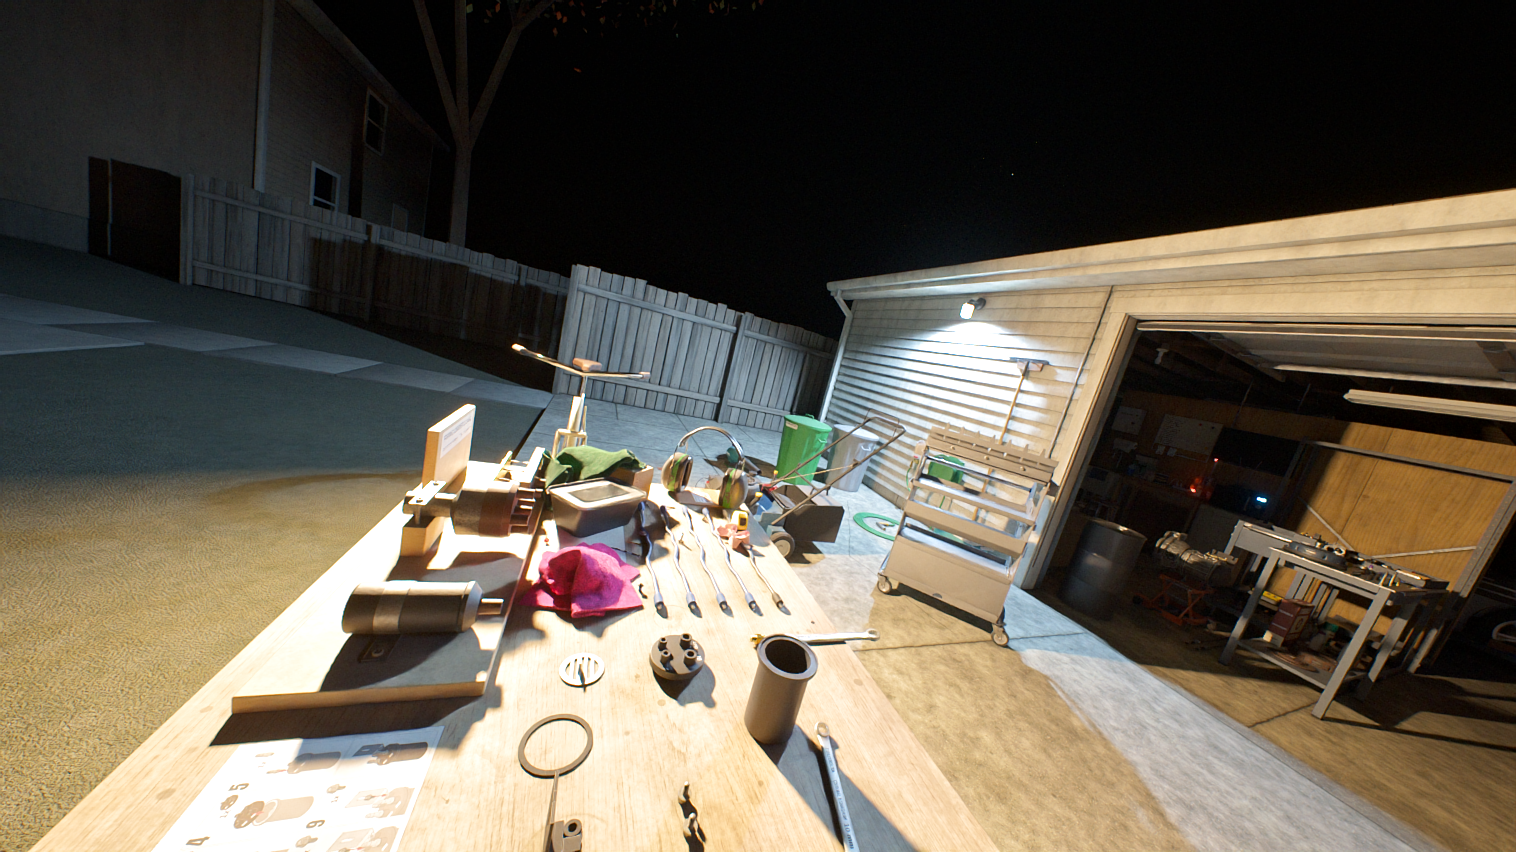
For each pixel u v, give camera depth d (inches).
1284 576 180.06
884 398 201.26
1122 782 62.90
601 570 26.62
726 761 18.14
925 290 176.65
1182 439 219.17
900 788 18.92
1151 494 227.67
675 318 246.29
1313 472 177.51
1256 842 57.93
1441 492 149.32
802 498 125.90
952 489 104.27
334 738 15.13
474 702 17.85
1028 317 139.40
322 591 21.45
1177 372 240.87
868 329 222.91
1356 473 167.25
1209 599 141.29
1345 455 170.50
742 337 258.56
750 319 262.96
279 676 16.04
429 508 25.32
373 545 25.88
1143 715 80.40
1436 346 94.61
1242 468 197.39
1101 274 111.04
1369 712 103.76
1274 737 83.61
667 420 235.77
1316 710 95.09
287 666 16.50
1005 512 89.95
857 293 219.63
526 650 21.19
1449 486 148.07
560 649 21.80
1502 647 170.45
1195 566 126.47
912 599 103.34
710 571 32.95
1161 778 65.56
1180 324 106.91
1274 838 59.31
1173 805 60.91
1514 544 219.79
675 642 23.48
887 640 83.97
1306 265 80.08
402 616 18.50
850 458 181.94
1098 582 118.51
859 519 151.61
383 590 18.65
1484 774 88.41
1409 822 68.80
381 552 24.36
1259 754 77.19
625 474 39.53
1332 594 135.54
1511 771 92.17
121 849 11.14
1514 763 95.97
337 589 20.89
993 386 147.68
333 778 13.97
